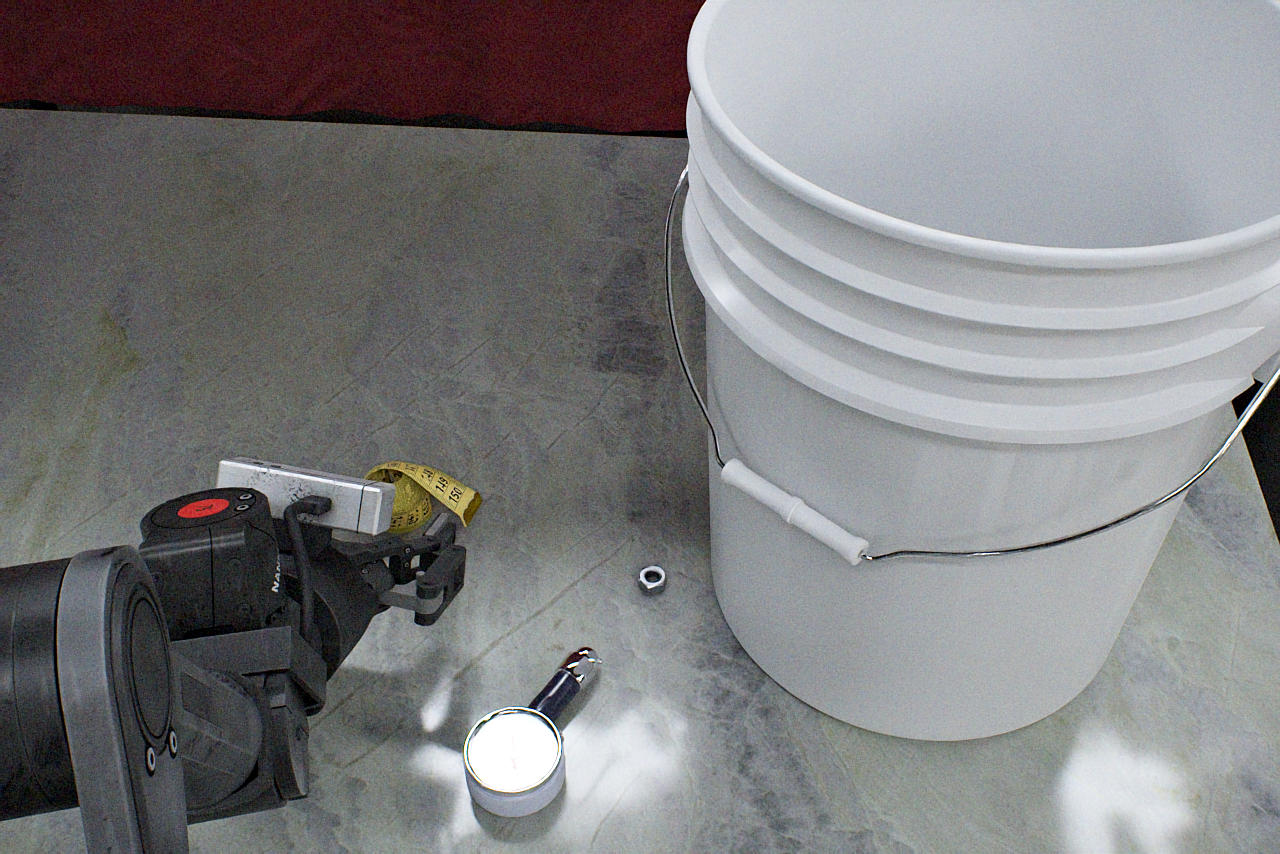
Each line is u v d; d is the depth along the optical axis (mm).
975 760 752
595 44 1173
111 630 298
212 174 1180
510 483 908
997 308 518
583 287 1063
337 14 1189
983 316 518
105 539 872
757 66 699
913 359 543
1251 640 812
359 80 1233
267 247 1102
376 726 769
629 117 1219
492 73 1201
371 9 1172
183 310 1043
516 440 938
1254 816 727
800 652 745
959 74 761
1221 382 572
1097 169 764
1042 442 556
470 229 1120
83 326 1029
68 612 295
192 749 449
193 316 1038
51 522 883
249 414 958
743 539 732
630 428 947
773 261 572
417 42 1196
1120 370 536
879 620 686
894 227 505
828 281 551
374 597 728
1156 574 850
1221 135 688
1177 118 711
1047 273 504
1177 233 735
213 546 586
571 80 1206
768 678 793
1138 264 493
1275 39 640
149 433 944
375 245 1104
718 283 621
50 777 294
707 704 780
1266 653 805
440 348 1010
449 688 788
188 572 587
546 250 1099
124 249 1101
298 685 605
